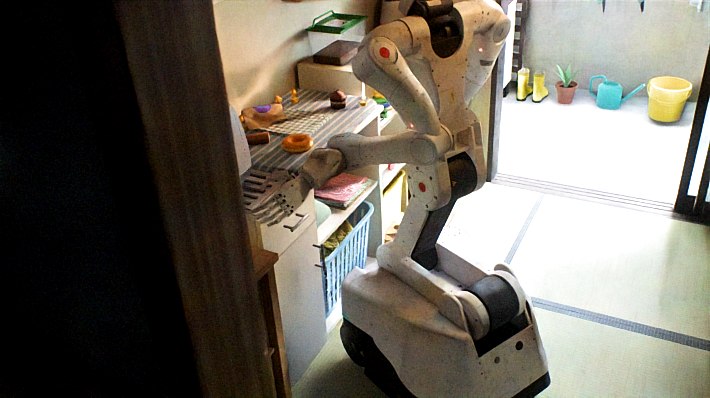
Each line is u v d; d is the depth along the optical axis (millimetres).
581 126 4138
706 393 2298
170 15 518
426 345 2115
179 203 570
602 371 2407
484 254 2401
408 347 2153
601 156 3793
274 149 2246
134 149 526
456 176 2005
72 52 511
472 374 2071
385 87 1733
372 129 2646
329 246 2672
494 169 3609
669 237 3091
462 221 3289
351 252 2675
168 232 564
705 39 4153
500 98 3436
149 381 697
